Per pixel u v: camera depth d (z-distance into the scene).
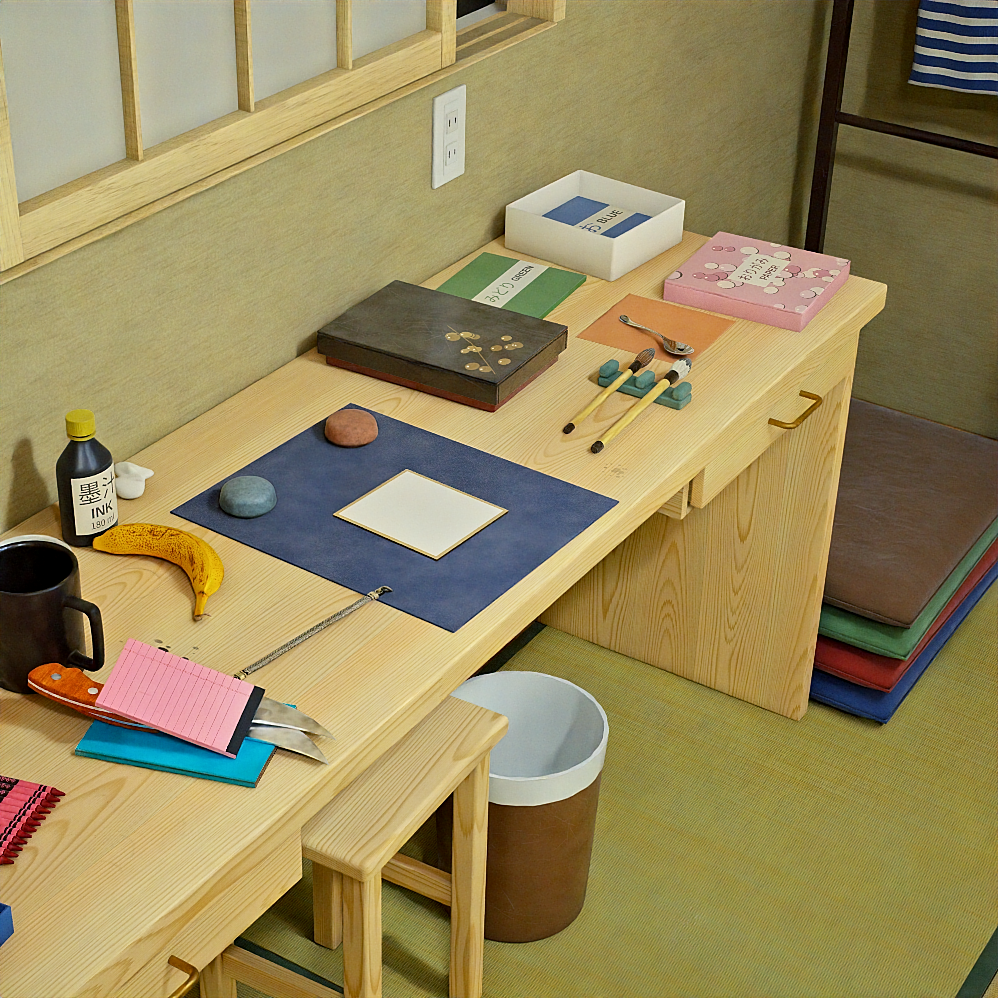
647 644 2.994
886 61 3.424
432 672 1.769
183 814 1.589
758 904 2.556
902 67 3.413
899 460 3.122
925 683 2.992
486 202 2.581
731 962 2.463
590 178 2.681
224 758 1.640
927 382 3.653
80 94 1.861
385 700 1.730
